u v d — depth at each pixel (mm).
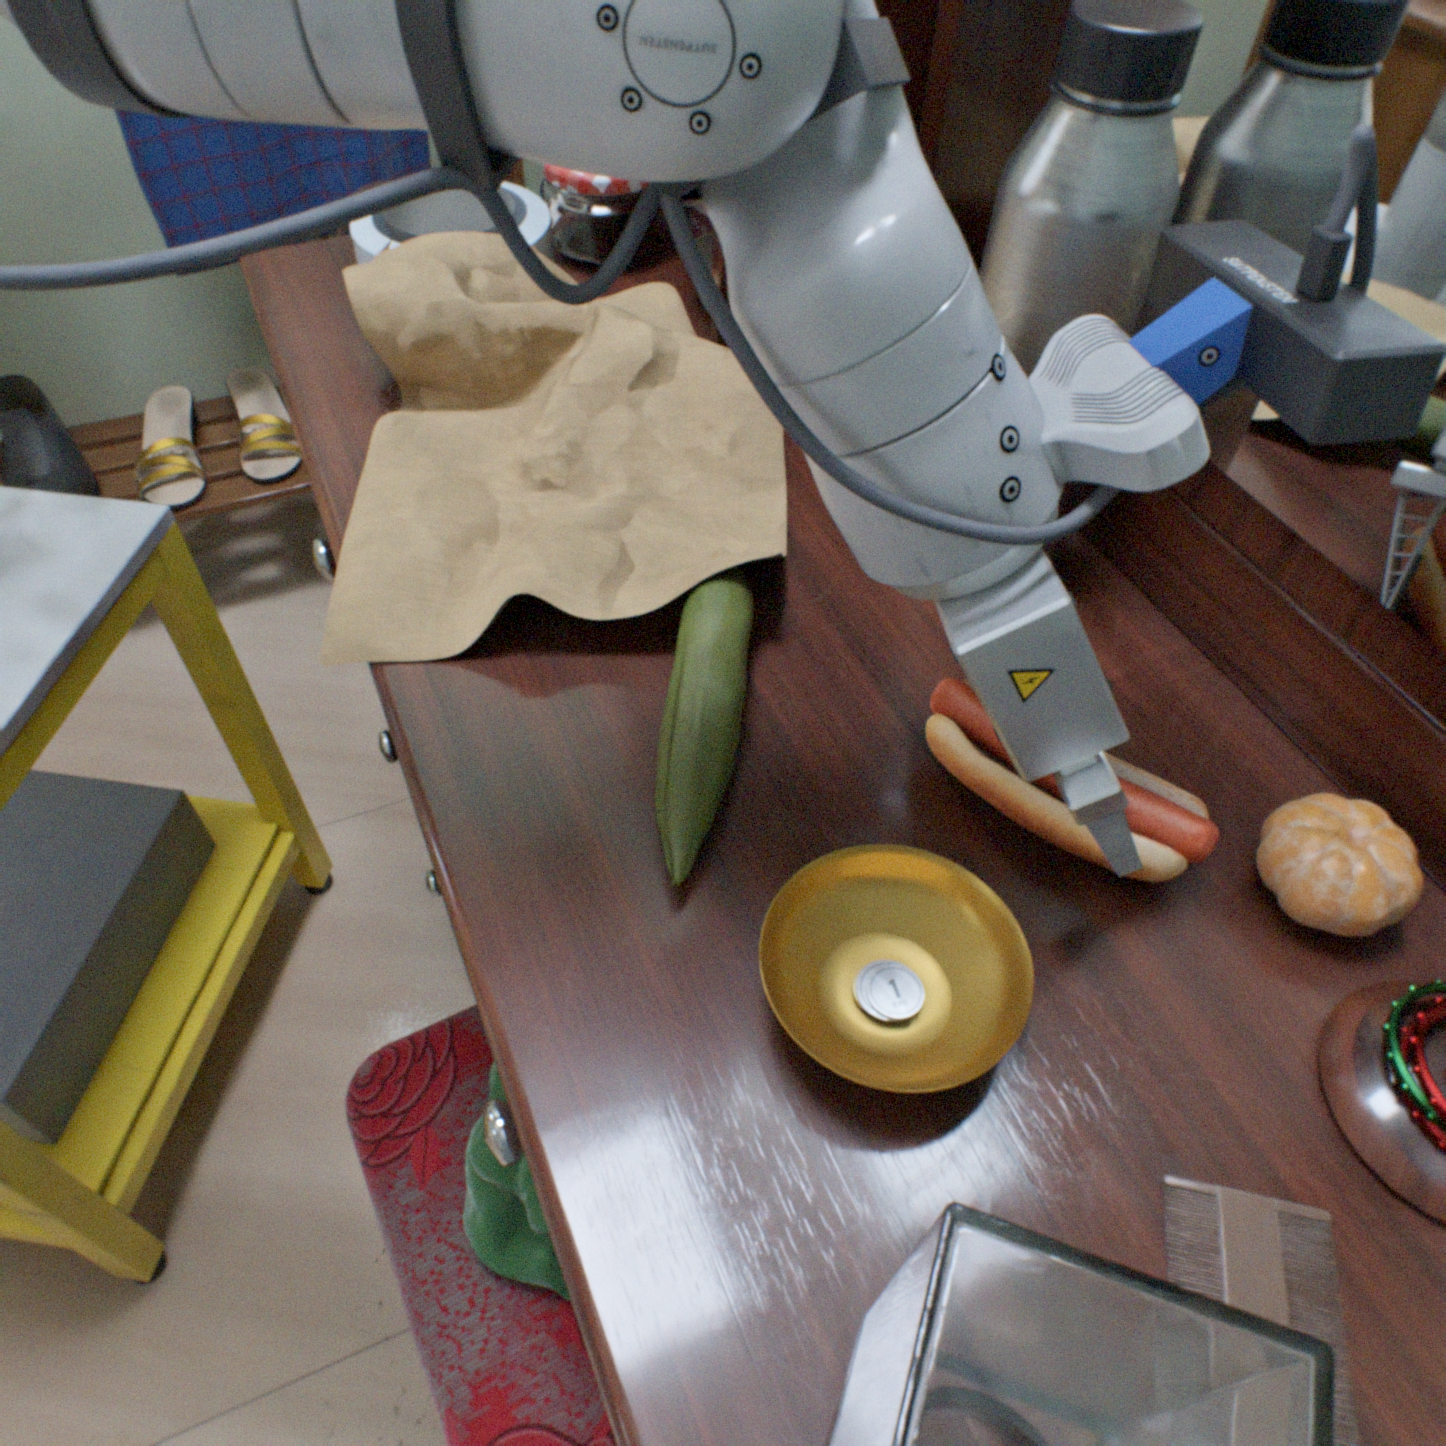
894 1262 353
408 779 481
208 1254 1028
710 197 324
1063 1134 382
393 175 1342
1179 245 358
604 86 246
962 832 465
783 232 302
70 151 1371
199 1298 1003
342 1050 1162
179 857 1080
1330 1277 351
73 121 1350
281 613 1595
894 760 490
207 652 965
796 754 491
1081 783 372
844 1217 362
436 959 1235
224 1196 1062
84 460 1400
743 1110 385
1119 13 389
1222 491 495
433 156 1551
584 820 465
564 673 521
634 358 613
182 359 1609
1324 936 436
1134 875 434
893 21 585
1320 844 417
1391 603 429
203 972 1055
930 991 415
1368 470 421
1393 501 415
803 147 307
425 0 243
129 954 1016
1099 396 332
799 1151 376
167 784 1387
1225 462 486
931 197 294
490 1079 656
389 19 251
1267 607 492
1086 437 324
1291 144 410
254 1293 1007
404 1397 956
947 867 420
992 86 553
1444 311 376
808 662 529
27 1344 976
